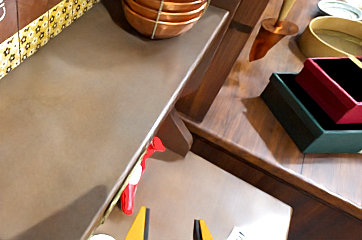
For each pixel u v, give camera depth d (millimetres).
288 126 539
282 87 548
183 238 457
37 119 256
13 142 240
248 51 711
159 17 295
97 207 202
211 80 506
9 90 282
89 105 267
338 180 477
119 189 215
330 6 826
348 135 474
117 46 326
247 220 474
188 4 281
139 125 250
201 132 560
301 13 823
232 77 649
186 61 306
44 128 250
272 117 570
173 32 306
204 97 531
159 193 508
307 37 694
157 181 524
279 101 559
